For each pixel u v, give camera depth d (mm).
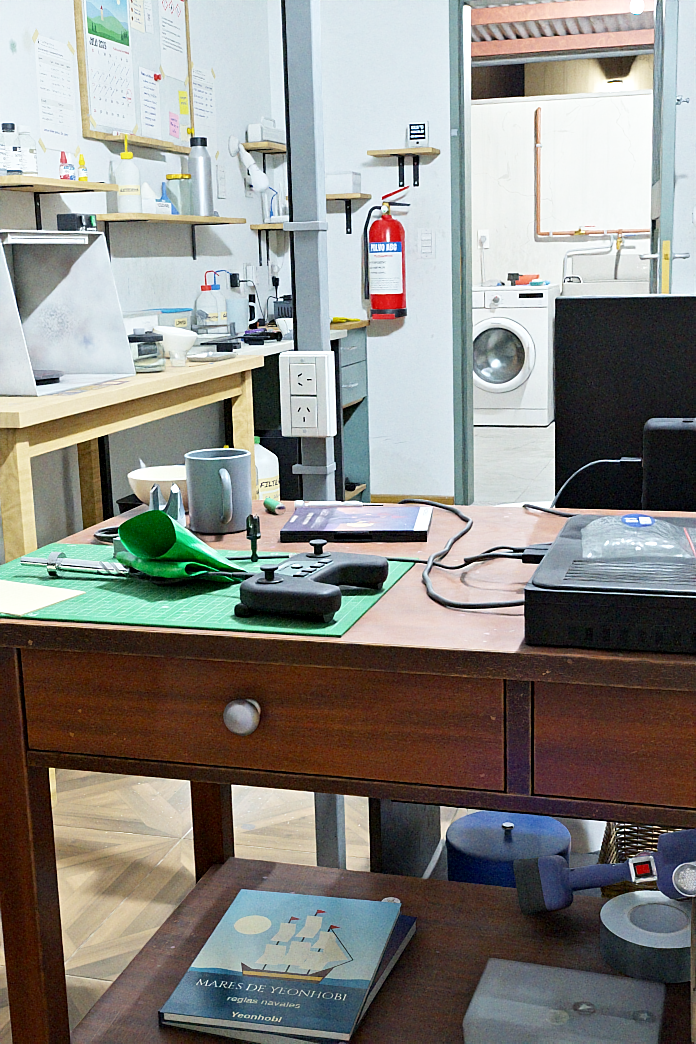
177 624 1161
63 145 3662
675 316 1747
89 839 2439
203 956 1510
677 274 4965
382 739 1174
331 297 5364
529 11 7326
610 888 1899
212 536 1541
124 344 3022
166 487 1647
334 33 5140
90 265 3005
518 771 1143
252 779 1220
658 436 1744
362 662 1105
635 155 7994
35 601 1247
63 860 2356
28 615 1205
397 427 5399
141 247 4167
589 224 8154
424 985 1492
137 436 4183
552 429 7813
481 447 7175
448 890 1712
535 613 1069
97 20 3811
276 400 4860
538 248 8272
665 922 1574
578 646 1065
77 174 3751
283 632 1132
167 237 4354
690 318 1742
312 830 2451
